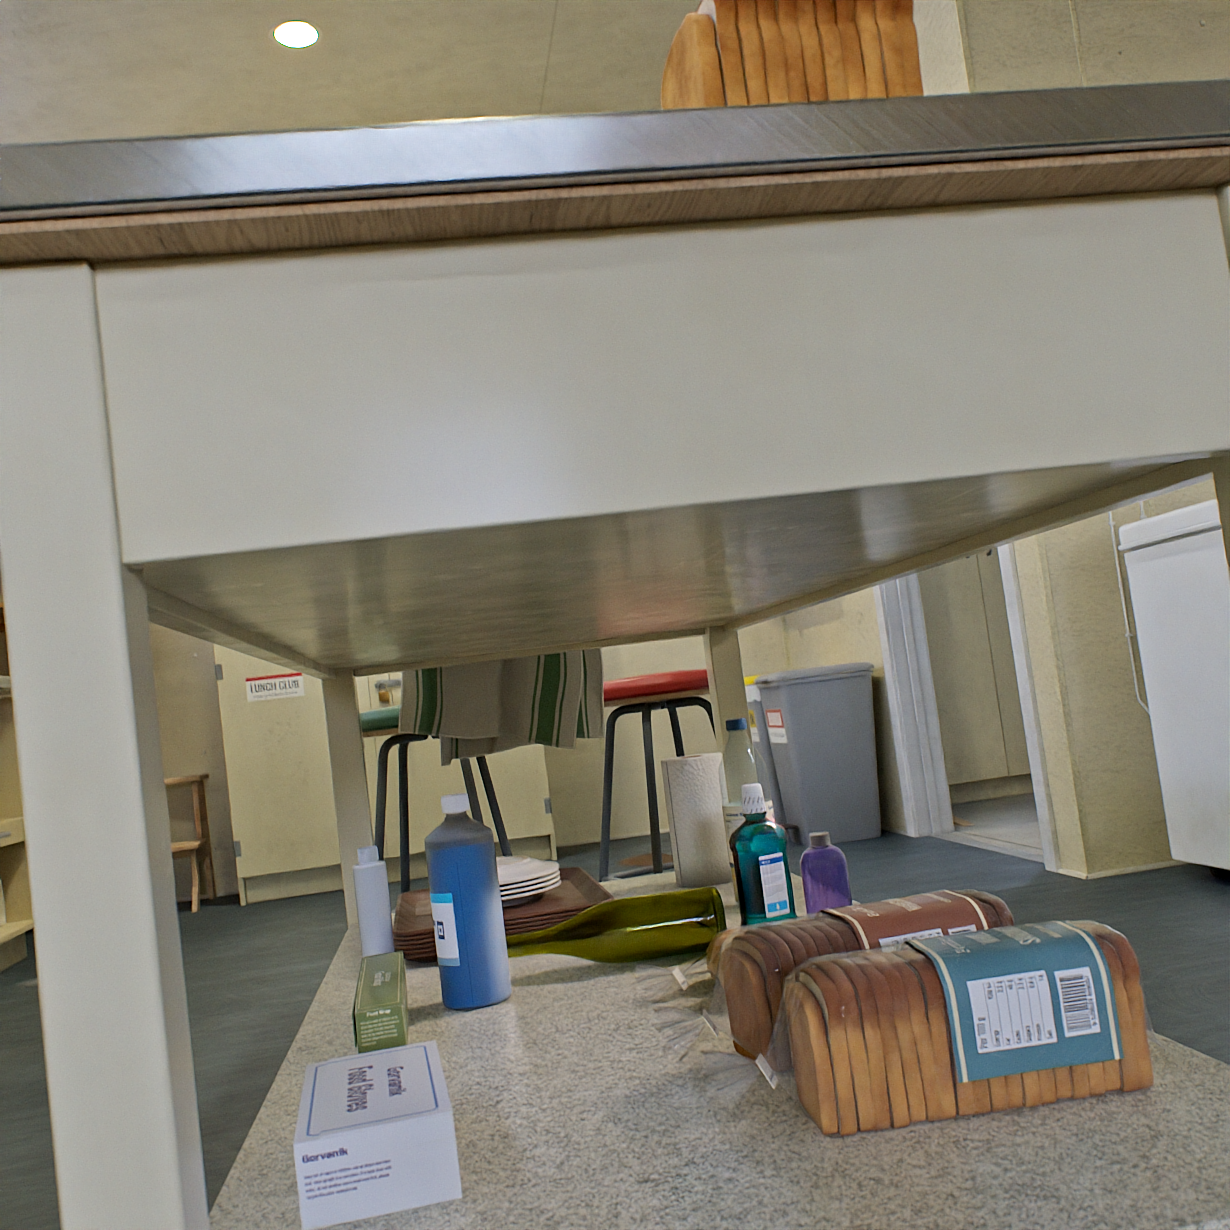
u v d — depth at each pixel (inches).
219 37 163.93
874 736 167.06
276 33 164.95
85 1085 24.63
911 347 28.83
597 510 27.44
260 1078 84.99
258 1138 42.39
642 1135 37.96
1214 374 29.88
